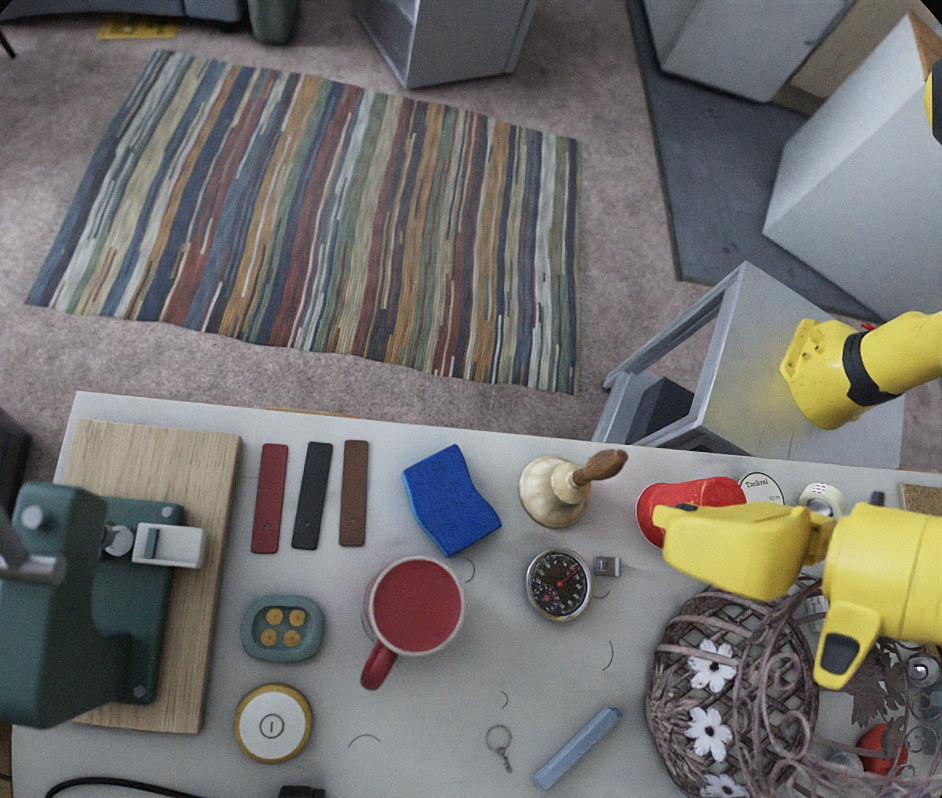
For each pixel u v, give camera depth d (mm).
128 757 414
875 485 699
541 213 1696
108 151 1426
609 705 522
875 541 313
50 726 278
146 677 408
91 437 476
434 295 1504
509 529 561
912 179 1468
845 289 1926
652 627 560
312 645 471
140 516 448
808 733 322
